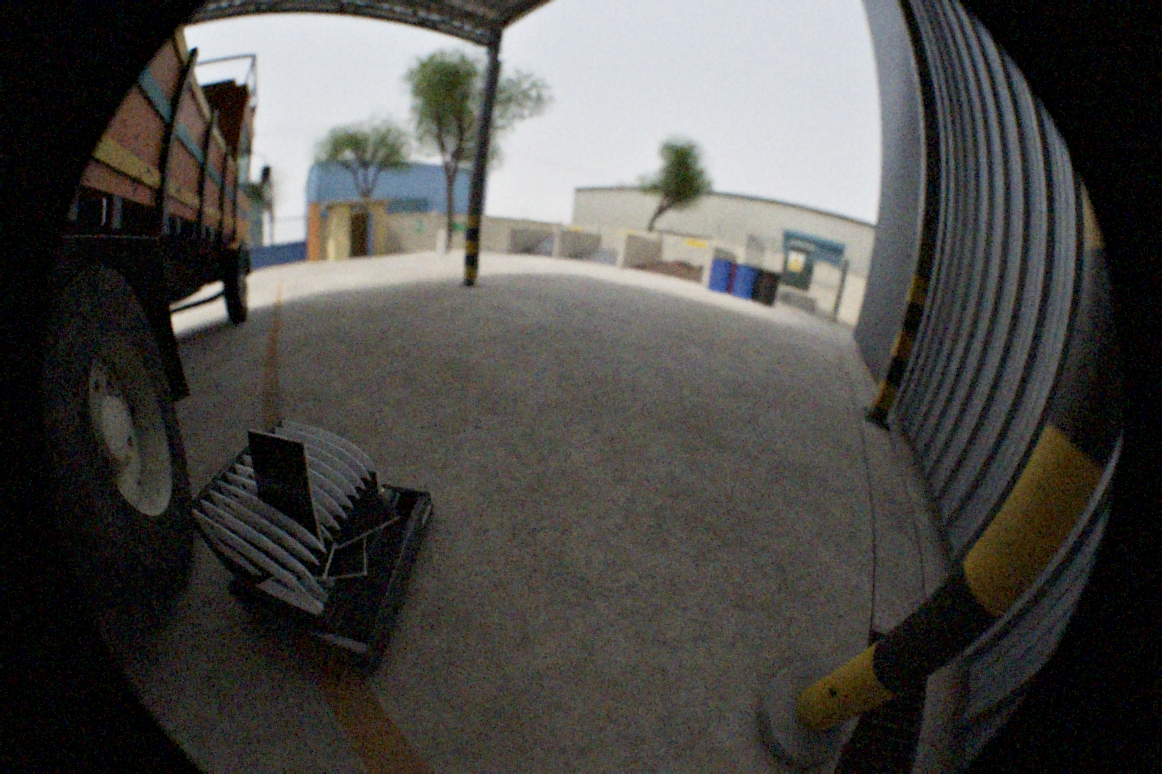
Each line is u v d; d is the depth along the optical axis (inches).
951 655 4.43
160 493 12.06
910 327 51.01
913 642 6.89
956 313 35.25
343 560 17.48
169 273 37.34
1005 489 12.95
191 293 62.93
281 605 13.74
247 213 81.94
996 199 15.68
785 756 8.99
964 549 16.69
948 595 6.32
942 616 5.99
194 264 57.62
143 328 11.81
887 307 94.22
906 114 54.28
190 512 10.52
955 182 29.47
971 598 4.79
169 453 15.29
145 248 10.92
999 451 16.44
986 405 21.30
